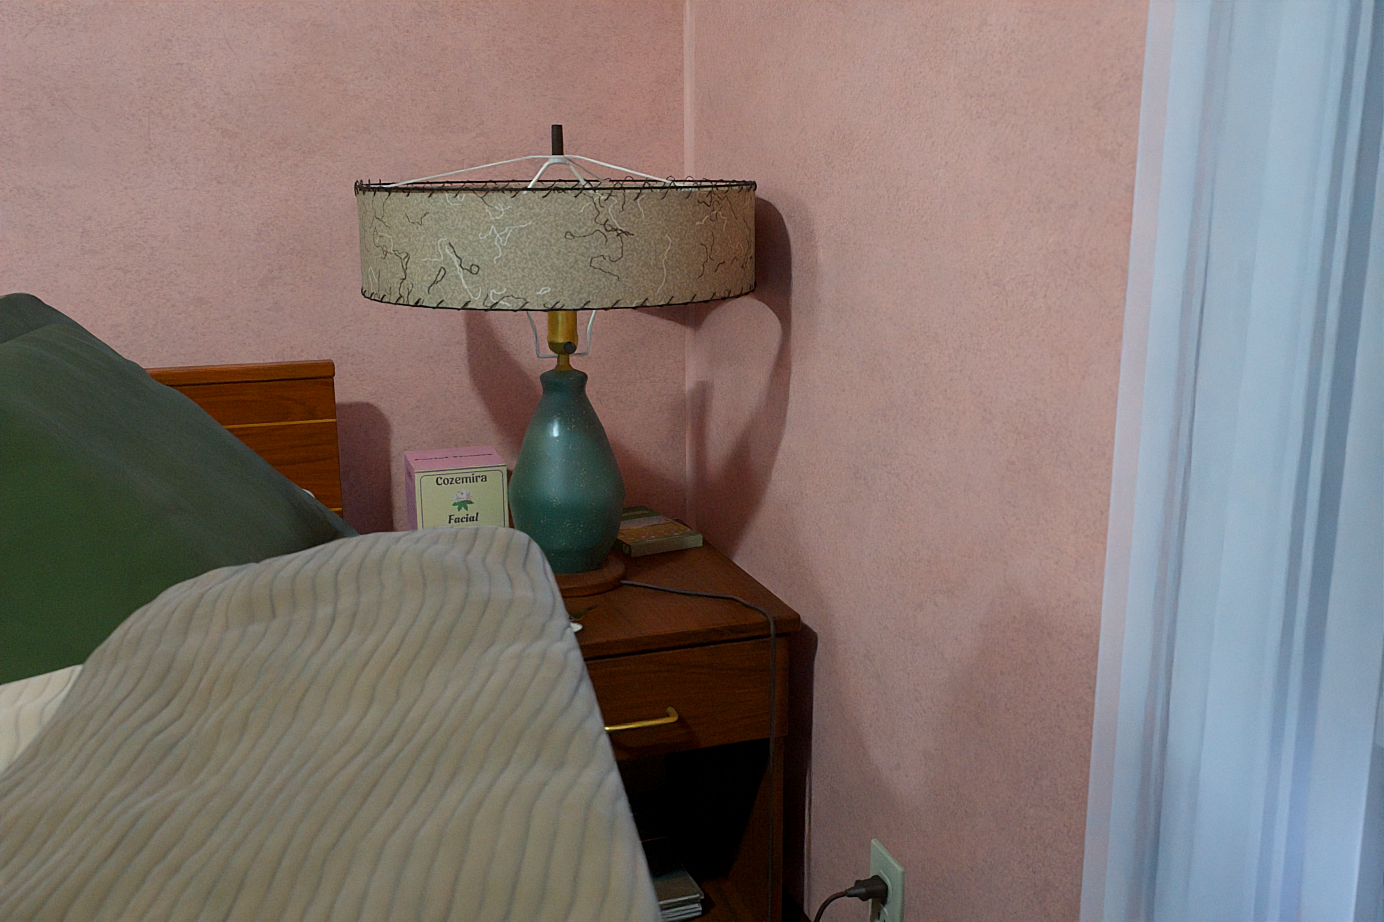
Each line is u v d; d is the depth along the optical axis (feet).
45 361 3.943
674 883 5.438
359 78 5.486
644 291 4.434
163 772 2.011
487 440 5.985
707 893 5.580
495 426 5.984
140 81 5.226
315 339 5.648
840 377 4.695
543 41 5.696
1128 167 3.108
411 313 5.756
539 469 5.063
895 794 4.536
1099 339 3.261
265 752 2.012
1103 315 3.239
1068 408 3.406
